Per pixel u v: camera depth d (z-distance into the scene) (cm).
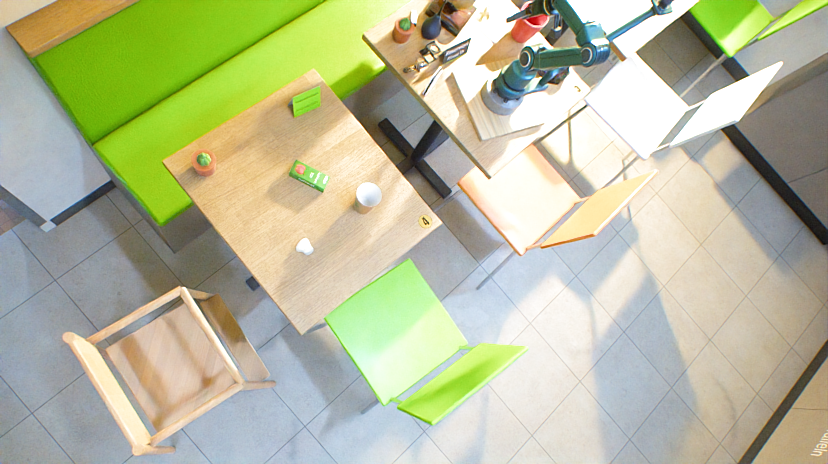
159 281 200.5
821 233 272.4
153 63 149.4
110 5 118.3
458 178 236.5
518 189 188.8
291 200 139.8
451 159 237.7
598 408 229.0
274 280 134.7
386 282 171.2
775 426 240.5
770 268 265.0
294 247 137.5
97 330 192.4
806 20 245.7
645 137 206.2
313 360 206.9
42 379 185.5
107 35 128.0
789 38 255.2
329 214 141.3
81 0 117.1
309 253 137.0
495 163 155.5
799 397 240.0
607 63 268.8
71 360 188.6
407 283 172.7
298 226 138.8
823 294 268.9
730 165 272.9
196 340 145.3
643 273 247.9
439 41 159.9
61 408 184.9
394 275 172.2
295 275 136.1
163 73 156.6
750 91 178.0
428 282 223.5
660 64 276.4
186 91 169.1
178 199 161.7
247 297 206.3
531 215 187.8
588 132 257.4
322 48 182.7
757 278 262.0
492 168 154.9
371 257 141.4
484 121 155.7
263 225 136.9
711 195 266.2
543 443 220.4
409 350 168.4
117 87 146.9
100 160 170.2
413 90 154.8
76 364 188.7
